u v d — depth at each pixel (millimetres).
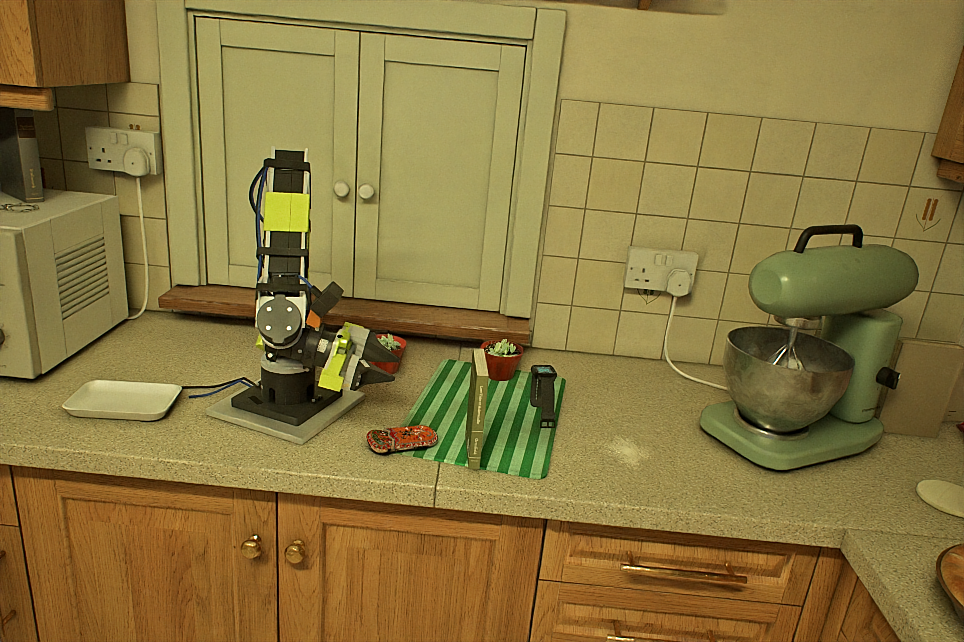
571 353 1679
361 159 1569
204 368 1440
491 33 1450
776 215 1557
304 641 1290
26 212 1334
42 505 1215
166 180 1602
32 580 1271
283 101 1542
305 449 1189
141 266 1667
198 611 1279
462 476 1154
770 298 1193
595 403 1443
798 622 1224
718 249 1589
